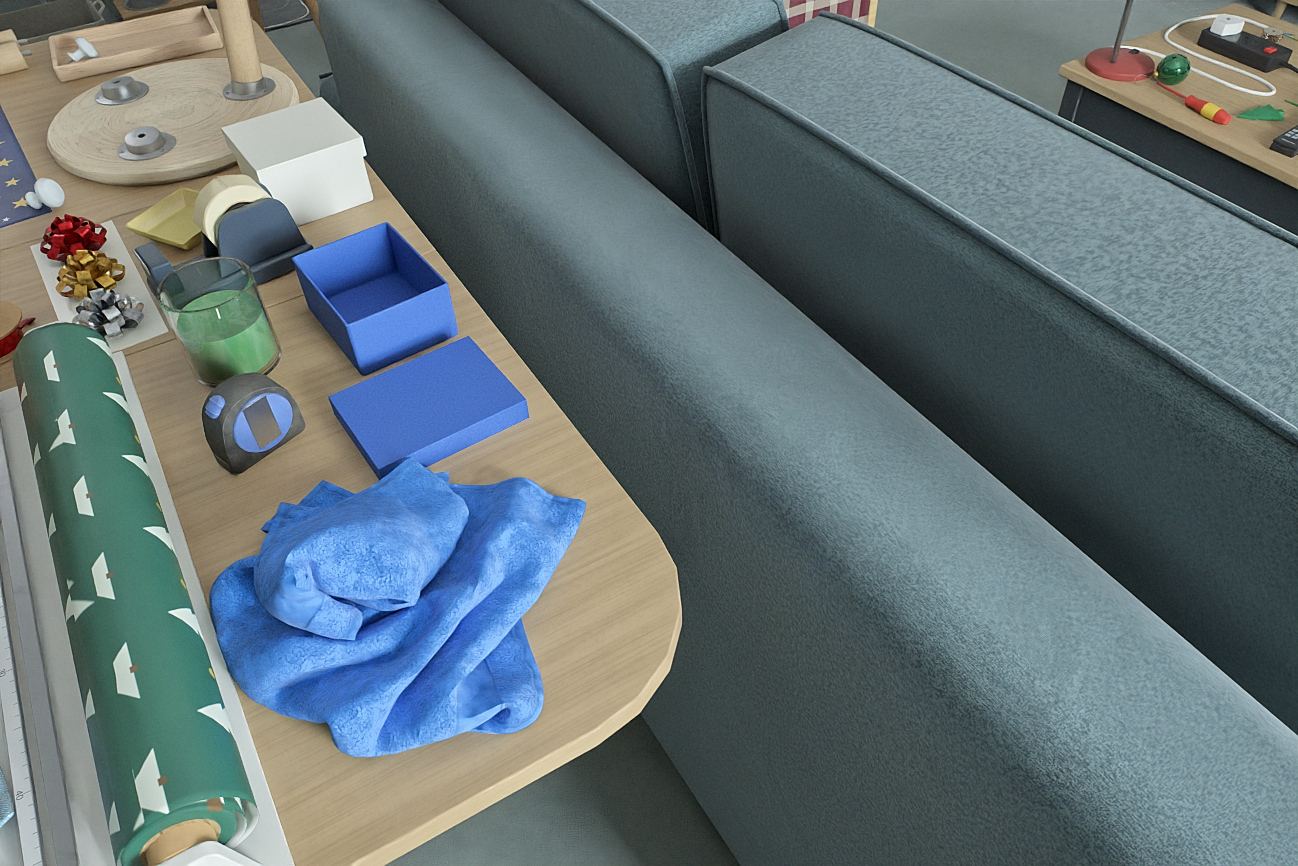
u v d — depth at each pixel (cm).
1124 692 57.4
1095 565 65.0
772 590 77.8
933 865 71.6
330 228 105.6
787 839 99.4
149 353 91.5
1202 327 58.8
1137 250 63.8
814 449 72.0
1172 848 51.5
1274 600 58.6
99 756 56.4
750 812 107.1
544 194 98.4
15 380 89.3
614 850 131.0
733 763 105.5
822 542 68.5
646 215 94.7
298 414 82.1
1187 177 186.0
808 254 86.7
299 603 62.5
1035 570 63.7
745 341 80.9
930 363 78.4
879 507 67.9
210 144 114.6
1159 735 55.4
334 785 61.1
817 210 81.6
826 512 68.8
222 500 78.3
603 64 100.4
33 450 74.6
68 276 100.5
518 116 109.7
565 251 93.0
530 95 113.5
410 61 121.2
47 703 63.9
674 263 89.0
